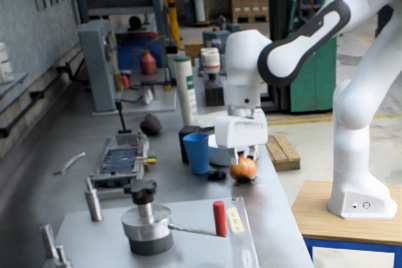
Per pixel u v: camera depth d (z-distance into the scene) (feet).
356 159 5.116
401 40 4.549
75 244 3.591
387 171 12.731
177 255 3.446
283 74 3.947
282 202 4.246
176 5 38.588
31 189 4.540
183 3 38.612
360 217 5.311
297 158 12.686
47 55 6.432
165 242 3.462
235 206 4.084
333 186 5.391
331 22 3.952
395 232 5.074
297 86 16.430
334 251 9.439
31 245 3.681
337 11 3.947
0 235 3.816
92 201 3.808
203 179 4.687
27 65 5.633
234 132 4.236
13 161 4.885
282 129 15.747
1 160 4.699
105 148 5.045
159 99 7.017
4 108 4.841
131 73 8.684
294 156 12.768
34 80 5.811
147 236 3.352
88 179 3.747
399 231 5.090
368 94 4.665
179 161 5.088
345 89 4.751
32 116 5.820
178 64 5.419
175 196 4.375
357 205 5.327
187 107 5.651
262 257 3.500
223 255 3.438
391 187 6.014
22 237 3.785
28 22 5.842
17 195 4.433
